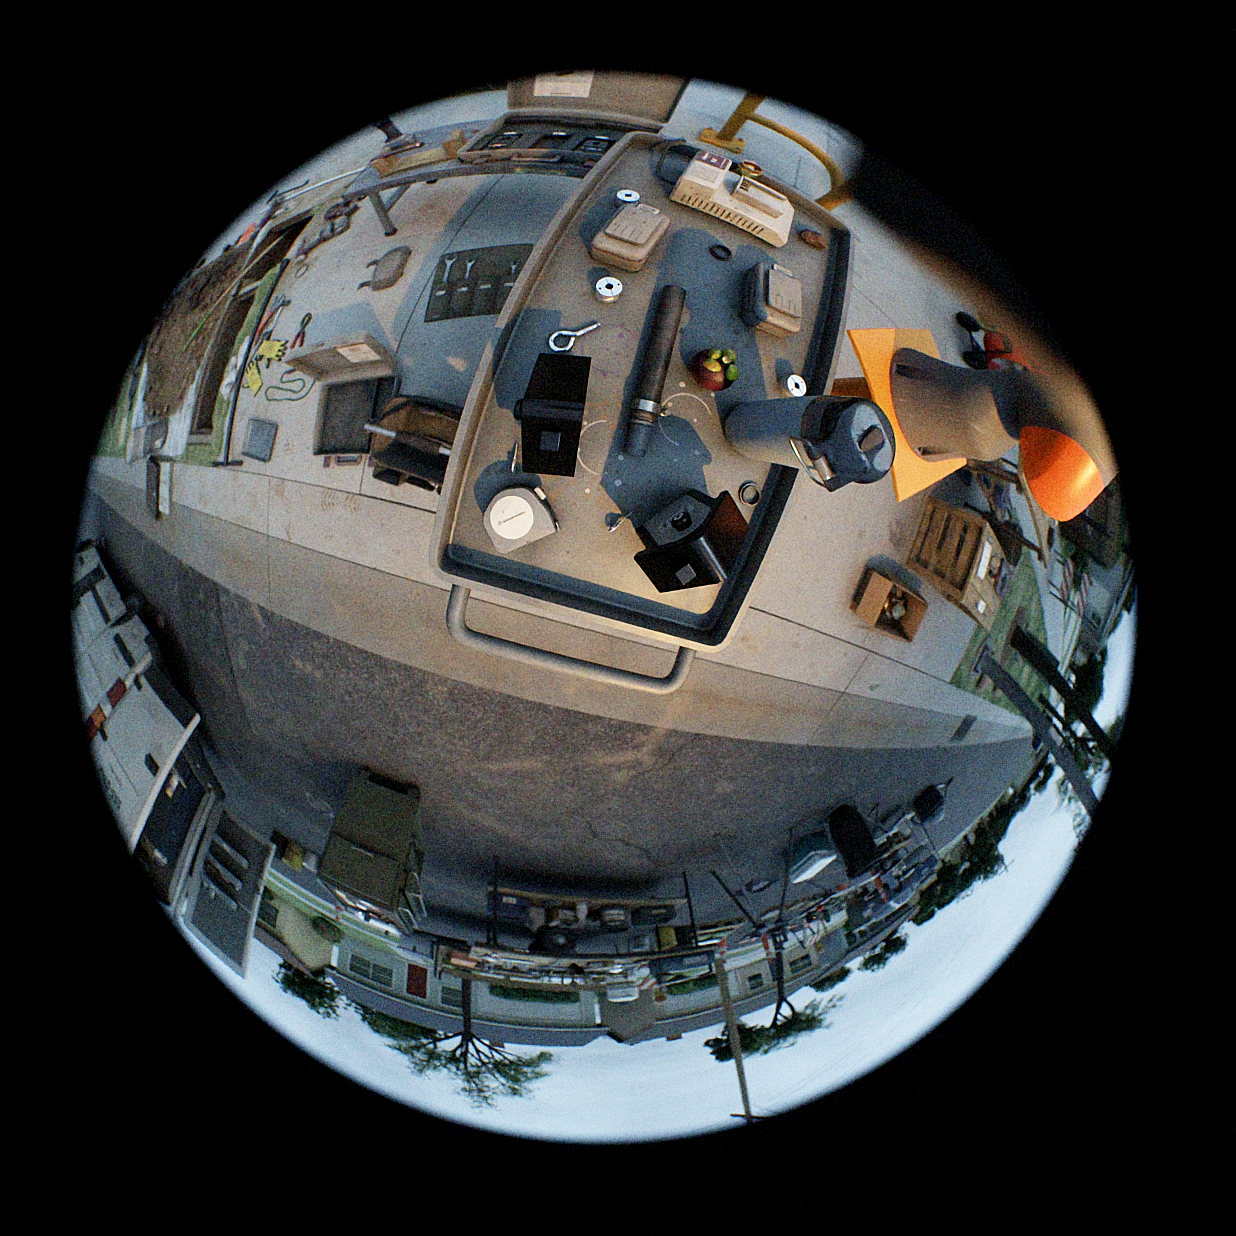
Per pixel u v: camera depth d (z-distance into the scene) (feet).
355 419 3.360
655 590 1.783
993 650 6.487
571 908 7.486
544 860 7.571
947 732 7.786
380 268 2.286
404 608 4.579
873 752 7.063
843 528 4.461
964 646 5.960
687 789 6.553
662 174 0.747
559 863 7.673
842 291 0.998
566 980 9.288
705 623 1.881
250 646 4.580
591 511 1.603
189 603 3.950
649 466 1.534
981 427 0.824
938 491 4.221
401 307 2.804
